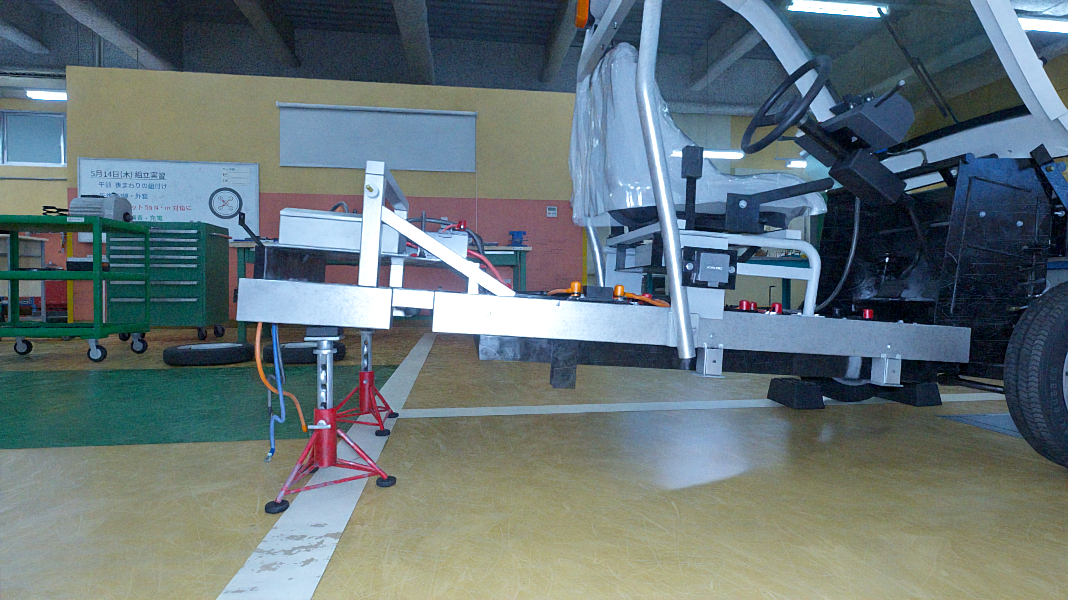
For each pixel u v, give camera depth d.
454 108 6.205
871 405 2.025
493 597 0.758
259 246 1.154
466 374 2.740
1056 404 1.200
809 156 1.935
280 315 1.136
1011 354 1.256
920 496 1.132
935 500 1.111
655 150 1.168
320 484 1.110
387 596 0.759
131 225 3.438
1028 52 1.304
